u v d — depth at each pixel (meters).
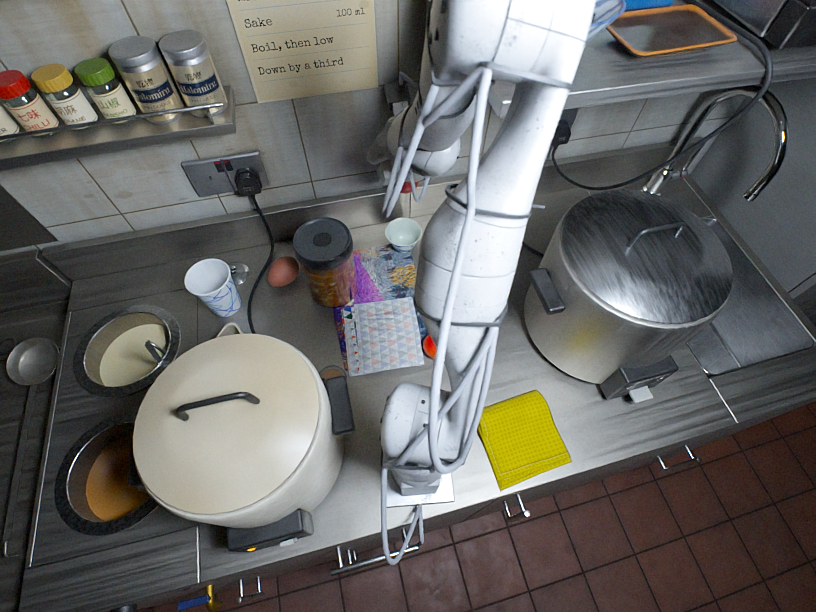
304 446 0.542
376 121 0.846
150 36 0.620
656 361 0.755
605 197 0.755
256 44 0.665
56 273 0.921
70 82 0.587
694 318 0.634
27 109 0.588
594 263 0.672
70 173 0.764
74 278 0.952
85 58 0.620
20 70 0.608
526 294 0.923
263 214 0.944
